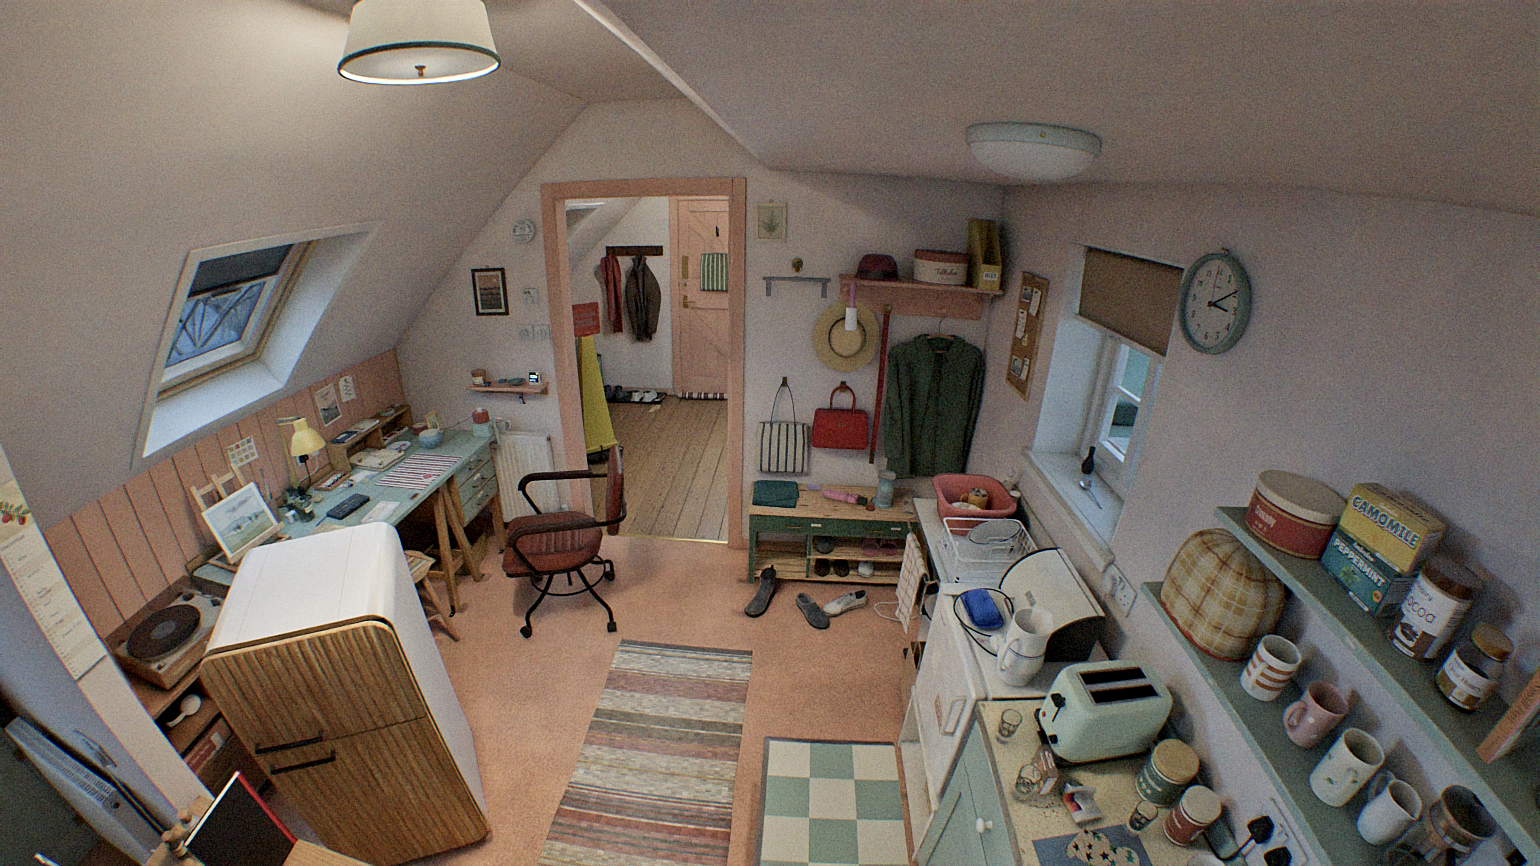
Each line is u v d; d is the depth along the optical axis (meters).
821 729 2.237
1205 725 1.005
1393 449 0.617
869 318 2.818
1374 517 0.574
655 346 5.913
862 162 1.855
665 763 2.061
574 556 2.597
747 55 0.513
